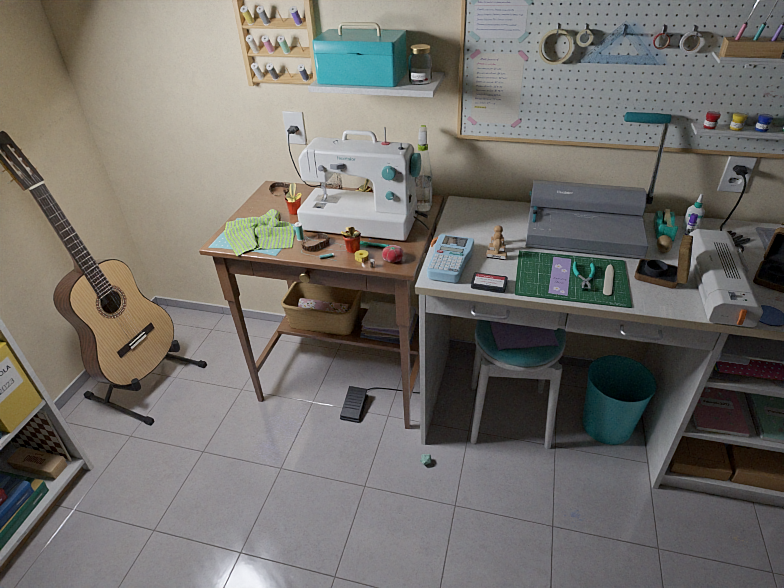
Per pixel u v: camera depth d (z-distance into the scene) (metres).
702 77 1.508
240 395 2.228
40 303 2.060
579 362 2.261
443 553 1.679
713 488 1.780
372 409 2.142
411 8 1.613
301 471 1.932
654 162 1.703
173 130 2.088
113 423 2.138
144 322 2.161
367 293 2.339
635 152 1.700
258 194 2.006
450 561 1.659
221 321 2.606
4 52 1.798
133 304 2.117
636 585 1.581
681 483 1.805
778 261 1.501
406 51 1.692
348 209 1.720
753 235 1.658
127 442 2.063
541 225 1.654
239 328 1.949
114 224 2.381
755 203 1.700
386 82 1.591
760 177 1.650
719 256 1.458
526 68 1.633
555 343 1.745
